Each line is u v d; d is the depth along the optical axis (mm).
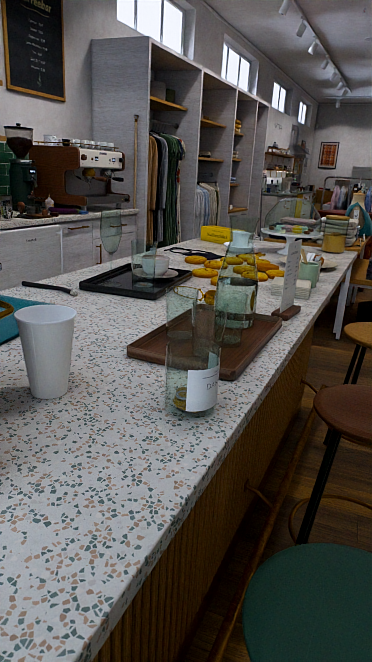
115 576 407
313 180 13460
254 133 6508
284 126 10035
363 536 1727
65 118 3774
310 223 3970
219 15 6035
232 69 7199
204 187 5549
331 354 3484
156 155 4123
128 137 3981
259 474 1767
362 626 663
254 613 670
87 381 768
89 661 360
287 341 1006
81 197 3304
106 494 508
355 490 1980
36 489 509
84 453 577
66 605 378
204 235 2361
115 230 3658
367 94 11132
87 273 1521
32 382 697
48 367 681
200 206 5299
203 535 1187
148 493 513
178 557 1018
